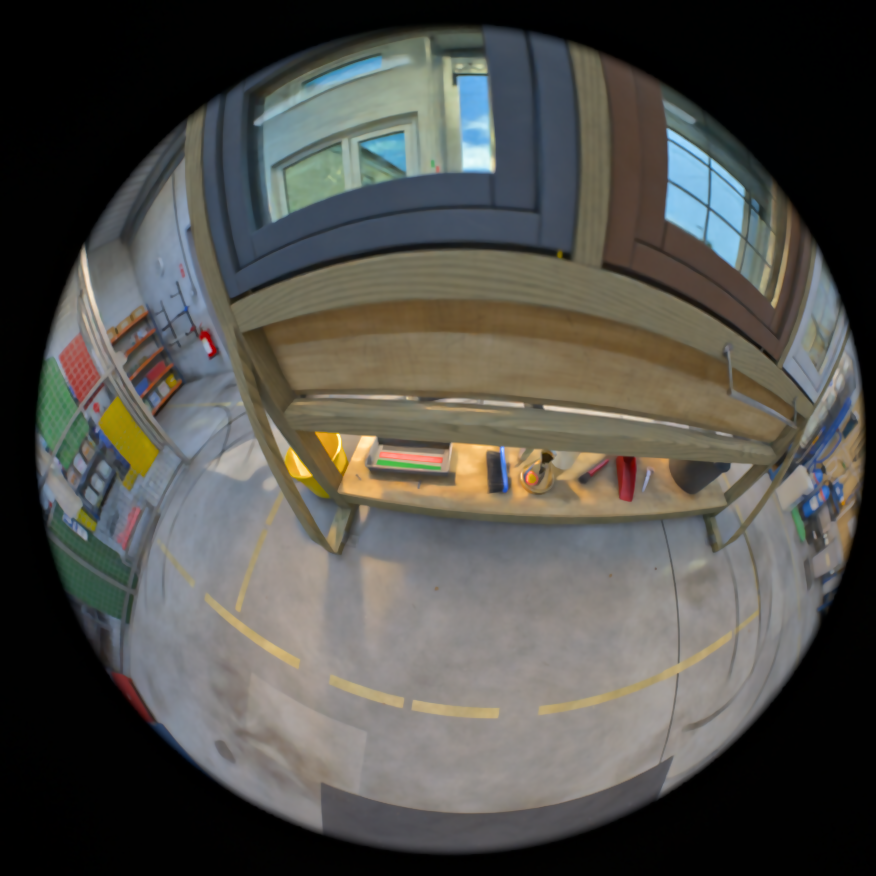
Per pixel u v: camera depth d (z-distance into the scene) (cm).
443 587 74.6
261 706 28.4
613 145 7.1
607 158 9.0
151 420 72.6
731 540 51.8
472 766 23.4
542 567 77.3
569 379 41.8
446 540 87.2
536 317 34.0
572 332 34.6
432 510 79.0
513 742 30.4
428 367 44.6
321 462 70.2
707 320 19.3
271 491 101.2
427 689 48.2
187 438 133.6
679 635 42.8
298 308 30.0
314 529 67.2
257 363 40.0
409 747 30.0
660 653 40.9
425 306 35.3
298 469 96.0
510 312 34.2
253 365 39.5
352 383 49.7
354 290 28.0
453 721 39.0
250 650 46.1
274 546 81.4
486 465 86.2
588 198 14.4
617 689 36.9
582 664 48.8
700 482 61.3
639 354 34.0
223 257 20.4
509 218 19.3
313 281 26.6
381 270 25.7
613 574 70.5
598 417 46.1
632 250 17.9
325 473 72.7
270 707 29.8
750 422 33.6
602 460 85.4
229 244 19.2
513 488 79.6
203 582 60.2
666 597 57.1
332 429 52.7
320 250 23.2
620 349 34.5
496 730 35.2
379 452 91.8
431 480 83.0
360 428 51.0
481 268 24.6
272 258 23.0
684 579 59.3
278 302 28.9
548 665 51.2
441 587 74.6
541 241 20.7
